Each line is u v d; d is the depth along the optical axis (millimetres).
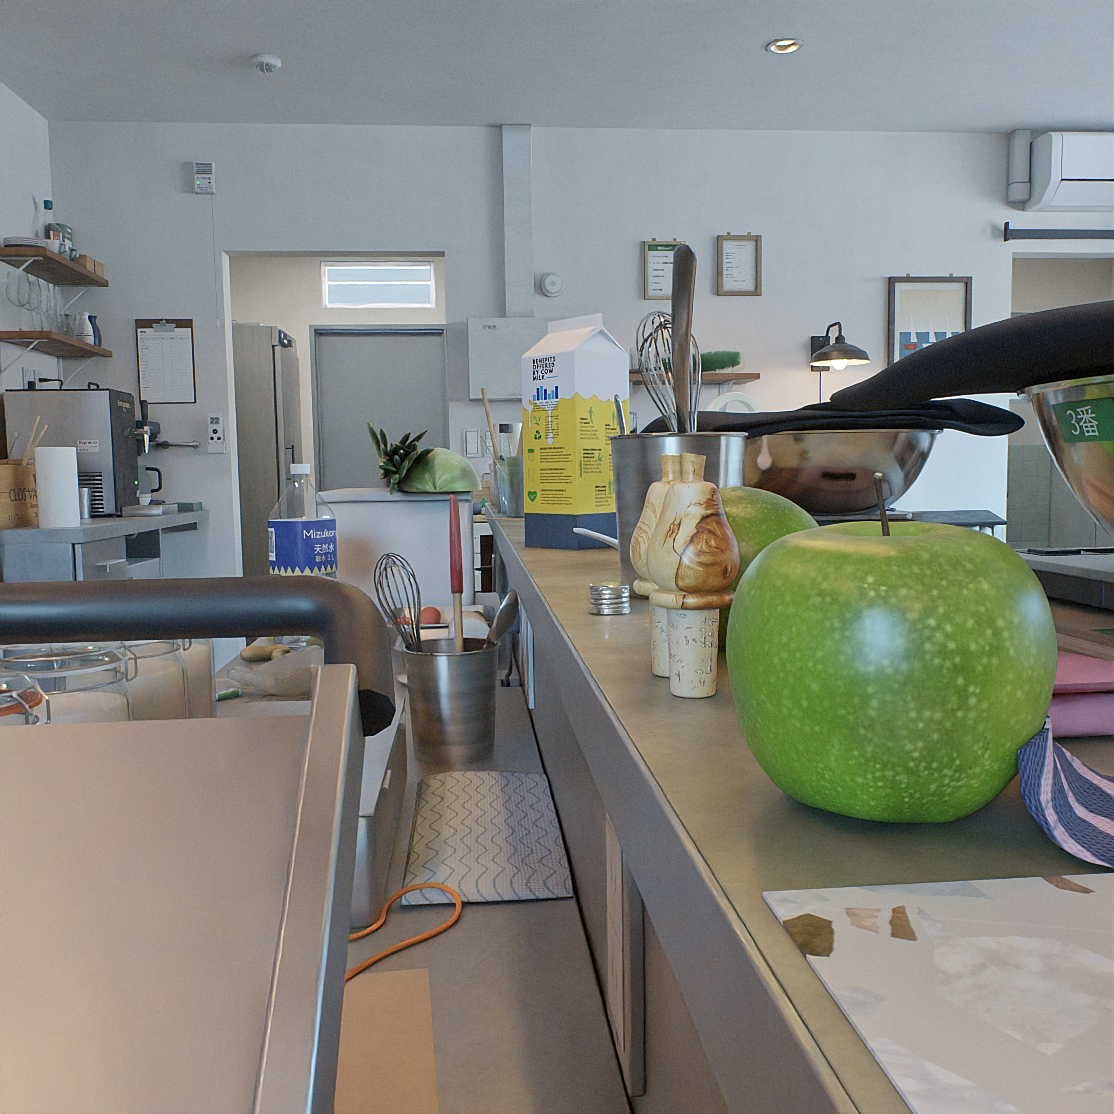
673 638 400
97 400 3541
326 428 6372
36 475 2914
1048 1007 167
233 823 204
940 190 4384
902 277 4383
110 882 193
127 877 194
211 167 4081
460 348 4263
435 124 4159
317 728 211
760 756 262
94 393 3538
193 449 4203
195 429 4197
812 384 4409
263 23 3203
